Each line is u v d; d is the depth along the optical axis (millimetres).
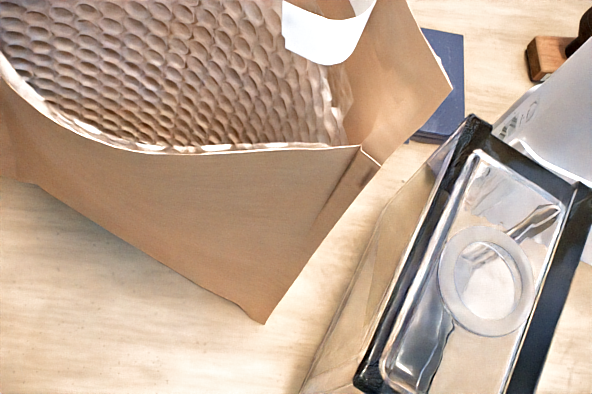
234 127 311
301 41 177
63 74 324
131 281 439
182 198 242
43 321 421
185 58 292
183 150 362
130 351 426
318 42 175
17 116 353
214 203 246
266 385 435
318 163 207
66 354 418
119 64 315
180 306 440
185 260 398
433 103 171
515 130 432
